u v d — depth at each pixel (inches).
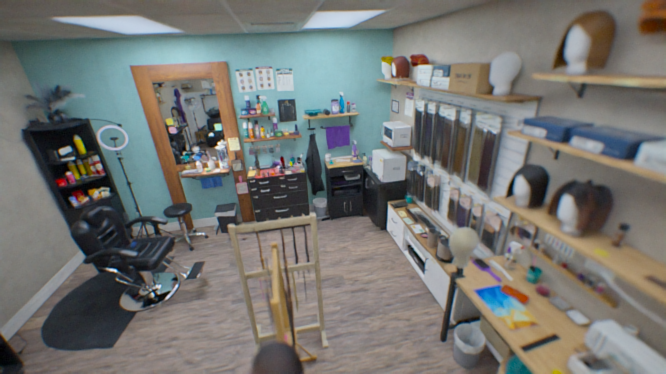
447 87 93.55
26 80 126.20
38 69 126.56
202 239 159.47
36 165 125.96
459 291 94.21
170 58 134.46
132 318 110.91
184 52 134.57
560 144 58.03
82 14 72.23
